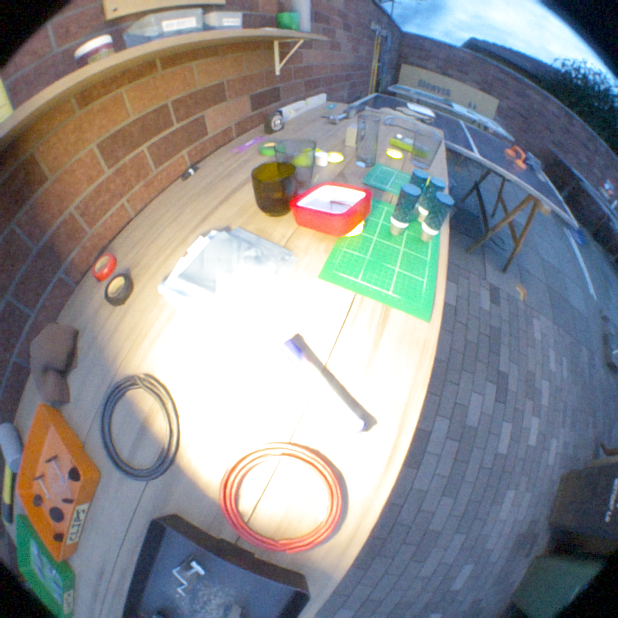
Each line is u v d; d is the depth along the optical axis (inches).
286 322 12.00
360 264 13.56
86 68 3.44
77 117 7.31
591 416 32.25
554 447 31.71
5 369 7.71
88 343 11.30
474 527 27.15
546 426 35.09
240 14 8.58
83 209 12.46
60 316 12.27
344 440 9.33
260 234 14.96
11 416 7.87
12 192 5.39
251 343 11.48
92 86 6.53
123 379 9.94
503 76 54.04
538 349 45.37
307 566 6.40
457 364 45.11
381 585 23.36
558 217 83.65
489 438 36.64
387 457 8.87
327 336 11.64
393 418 9.70
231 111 22.04
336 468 8.75
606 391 34.20
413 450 37.45
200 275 12.61
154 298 12.79
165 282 12.44
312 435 9.47
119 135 11.93
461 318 50.37
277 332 11.75
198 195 17.71
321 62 30.53
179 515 7.33
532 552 17.56
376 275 13.19
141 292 13.04
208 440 9.25
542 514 23.14
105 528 6.01
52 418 7.44
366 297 12.65
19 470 4.75
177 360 11.01
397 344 11.38
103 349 11.15
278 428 9.62
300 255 14.05
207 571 5.86
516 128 78.29
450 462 35.46
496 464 33.51
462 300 52.76
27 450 5.90
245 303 12.07
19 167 5.02
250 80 20.87
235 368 10.89
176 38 6.38
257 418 9.81
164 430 9.30
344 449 9.14
